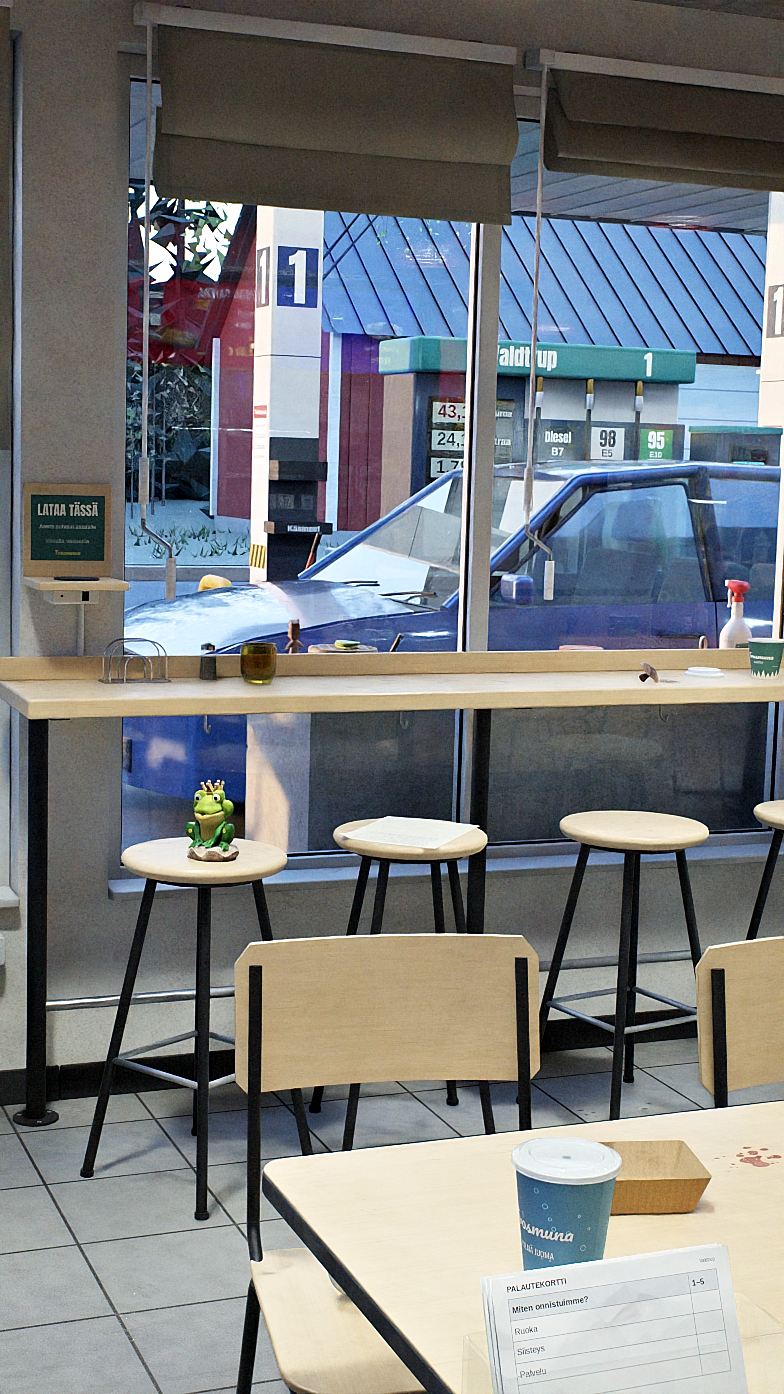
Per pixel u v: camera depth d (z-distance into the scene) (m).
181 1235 3.511
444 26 4.253
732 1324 1.066
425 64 4.199
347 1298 2.243
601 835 4.034
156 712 3.829
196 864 3.627
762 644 4.456
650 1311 1.051
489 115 4.241
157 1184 3.753
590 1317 1.038
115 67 3.996
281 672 4.251
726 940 4.830
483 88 4.251
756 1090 4.426
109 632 4.141
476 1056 2.472
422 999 2.467
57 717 3.757
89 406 4.064
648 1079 4.483
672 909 4.759
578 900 4.656
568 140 4.298
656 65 4.400
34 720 3.976
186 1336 3.110
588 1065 4.575
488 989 2.477
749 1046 2.477
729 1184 1.867
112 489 4.105
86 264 4.025
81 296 4.029
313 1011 2.431
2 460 4.099
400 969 2.463
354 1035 2.446
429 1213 1.774
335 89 4.117
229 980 4.344
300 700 3.940
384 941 2.460
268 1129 4.077
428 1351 1.499
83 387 4.054
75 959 4.204
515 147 4.259
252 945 2.399
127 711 3.807
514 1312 1.023
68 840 4.165
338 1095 4.308
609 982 4.718
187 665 4.169
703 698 4.298
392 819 4.133
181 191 4.015
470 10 4.271
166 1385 2.945
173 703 3.840
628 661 4.574
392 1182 1.847
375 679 4.244
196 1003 3.932
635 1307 1.048
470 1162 1.906
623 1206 1.777
